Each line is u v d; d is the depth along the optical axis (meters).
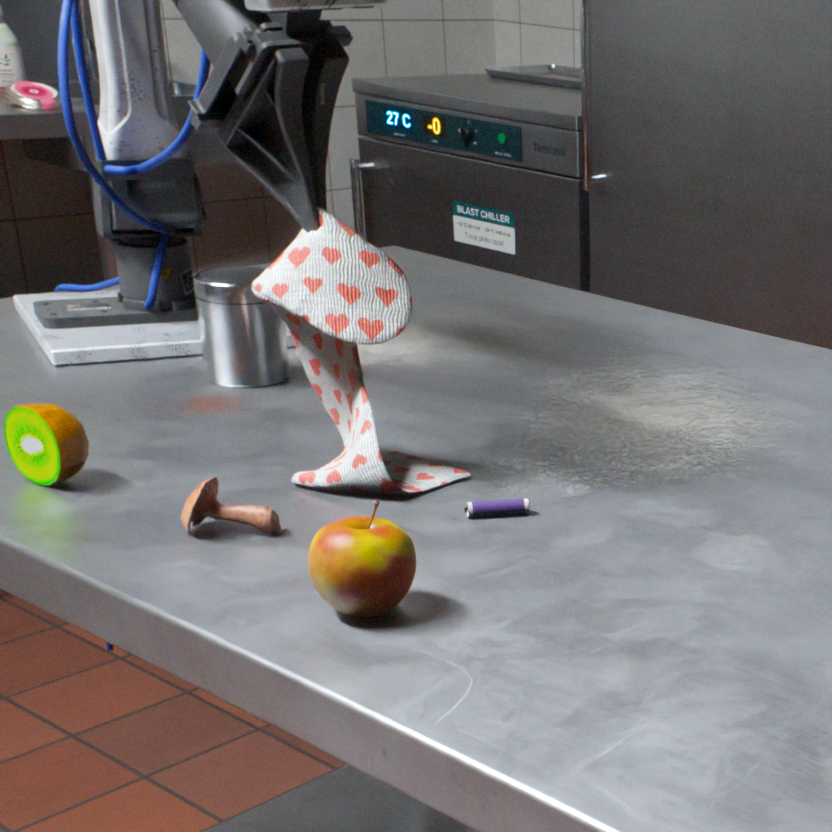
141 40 1.316
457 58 4.162
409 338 1.481
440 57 4.117
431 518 1.042
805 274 2.946
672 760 0.751
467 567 0.966
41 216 3.401
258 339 1.292
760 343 1.526
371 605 0.876
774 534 1.041
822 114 2.823
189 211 1.395
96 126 1.318
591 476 1.136
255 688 0.846
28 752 2.479
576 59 4.084
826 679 0.840
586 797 0.717
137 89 1.331
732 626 0.900
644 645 0.871
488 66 4.252
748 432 1.253
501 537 1.015
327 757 2.488
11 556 0.977
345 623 0.883
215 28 1.022
